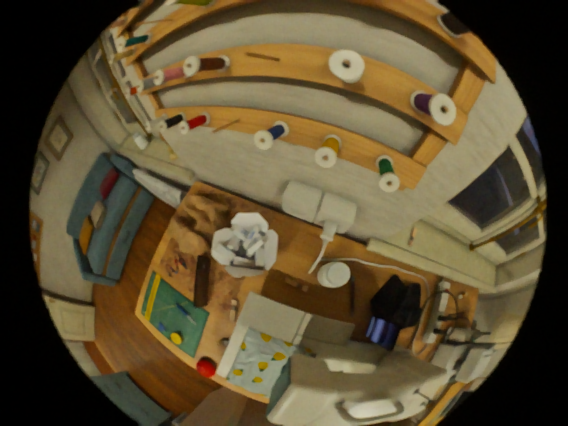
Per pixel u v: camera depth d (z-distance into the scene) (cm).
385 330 29.6
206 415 27.0
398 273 45.2
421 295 40.8
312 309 42.3
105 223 86.6
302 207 37.1
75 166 55.5
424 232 46.6
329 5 5.4
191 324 38.8
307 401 11.6
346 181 30.7
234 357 29.1
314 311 42.1
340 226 37.8
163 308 40.0
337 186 33.3
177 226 48.9
